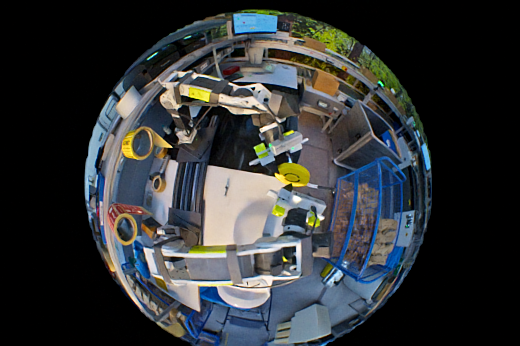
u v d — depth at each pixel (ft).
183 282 0.401
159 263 0.381
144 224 1.360
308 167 5.475
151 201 1.852
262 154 1.156
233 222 1.811
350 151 3.728
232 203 1.874
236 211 1.848
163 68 0.592
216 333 2.551
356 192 3.047
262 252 0.582
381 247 1.885
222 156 2.046
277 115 0.878
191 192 1.883
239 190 1.918
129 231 0.582
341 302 3.479
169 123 2.229
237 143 2.143
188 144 1.671
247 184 1.939
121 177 1.106
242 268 0.540
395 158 2.373
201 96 0.711
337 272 3.393
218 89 0.703
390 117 3.518
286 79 2.648
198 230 1.596
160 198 1.872
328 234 0.644
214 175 1.970
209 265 0.493
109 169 0.409
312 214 1.018
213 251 0.520
